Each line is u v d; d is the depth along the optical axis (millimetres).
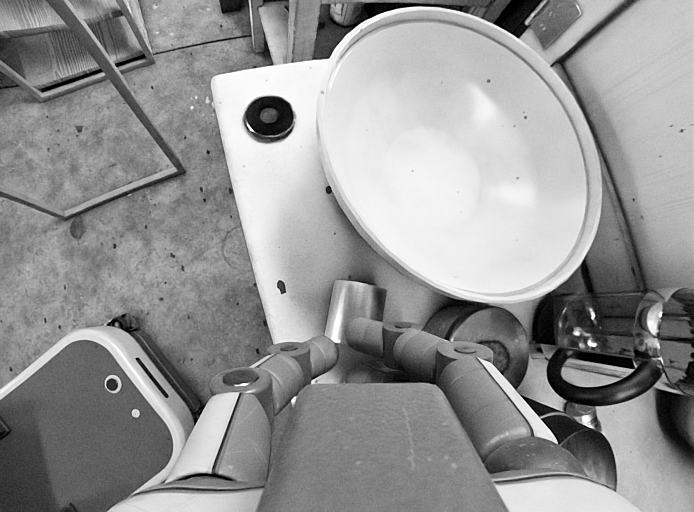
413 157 265
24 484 626
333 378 235
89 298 944
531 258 217
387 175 258
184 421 758
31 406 651
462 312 219
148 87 1067
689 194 182
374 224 209
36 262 920
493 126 261
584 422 245
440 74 246
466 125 267
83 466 657
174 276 1008
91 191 986
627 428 283
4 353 863
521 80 230
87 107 1015
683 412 272
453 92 255
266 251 239
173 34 1112
